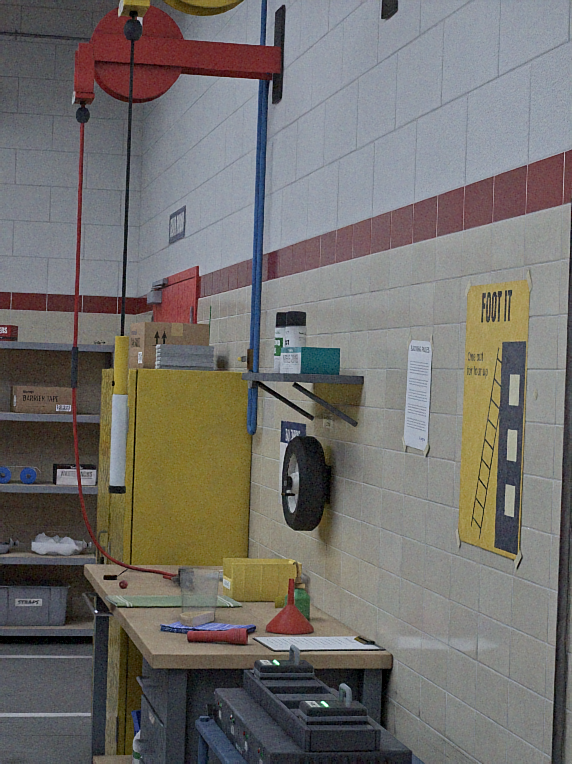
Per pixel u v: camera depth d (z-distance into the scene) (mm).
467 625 3923
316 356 4994
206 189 7985
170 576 6071
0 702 8241
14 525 10459
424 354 4337
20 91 10438
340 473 5187
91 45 6114
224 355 7330
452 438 4083
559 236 3424
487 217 3878
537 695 3461
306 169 5819
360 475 4946
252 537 6559
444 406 4156
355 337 5060
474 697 3853
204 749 4094
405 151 4585
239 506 6619
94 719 6356
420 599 4302
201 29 8314
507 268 3733
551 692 3381
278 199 6279
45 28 10465
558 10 3471
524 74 3664
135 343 7310
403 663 4437
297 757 3426
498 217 3801
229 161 7379
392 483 4600
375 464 4782
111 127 10555
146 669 4900
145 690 4907
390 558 4596
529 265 3597
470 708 3882
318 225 5605
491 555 3774
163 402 6553
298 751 3432
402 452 4519
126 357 4614
